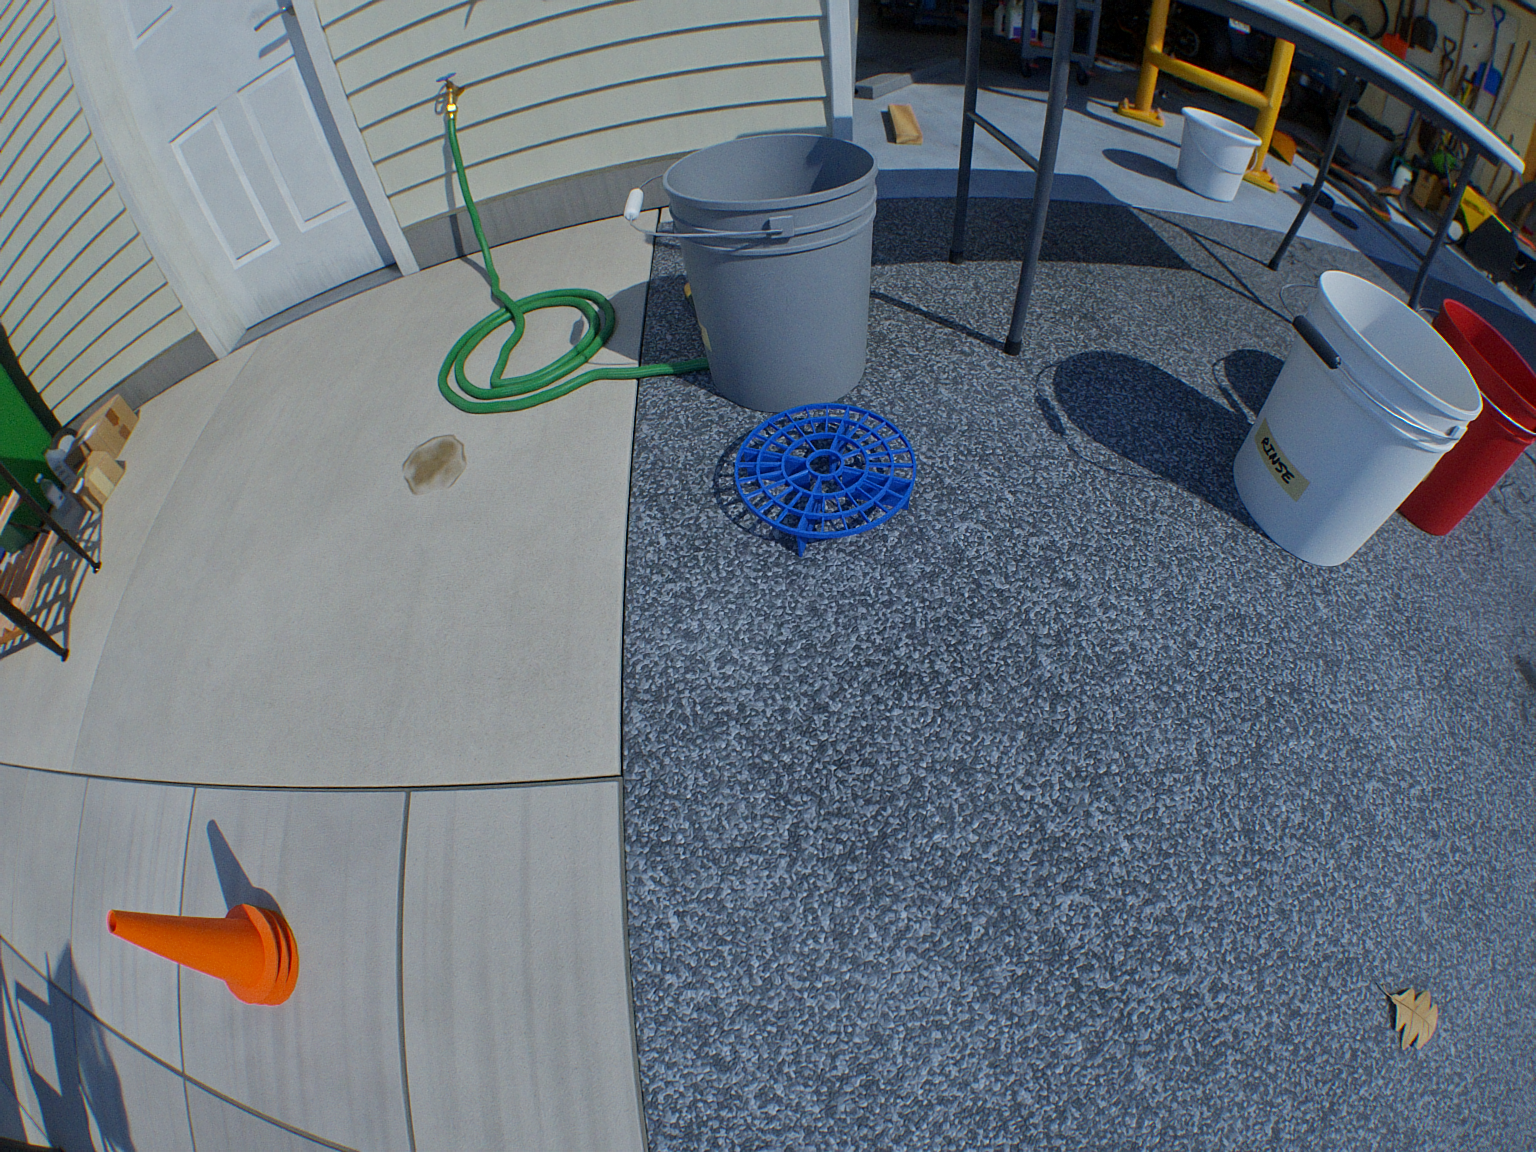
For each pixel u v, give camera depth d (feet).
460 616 2.659
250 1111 1.351
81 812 2.058
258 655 2.624
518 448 3.228
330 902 1.937
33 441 3.597
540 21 3.159
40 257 2.418
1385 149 7.222
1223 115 7.930
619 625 2.587
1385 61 1.154
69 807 2.059
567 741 2.314
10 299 2.438
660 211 4.887
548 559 2.793
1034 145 5.589
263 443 3.673
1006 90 7.216
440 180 4.136
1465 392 1.612
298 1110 1.409
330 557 2.939
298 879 1.981
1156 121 6.567
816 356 2.894
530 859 2.055
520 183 4.358
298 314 4.881
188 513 3.384
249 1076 1.445
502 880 2.012
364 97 3.219
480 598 2.704
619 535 2.835
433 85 3.353
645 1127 1.551
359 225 4.551
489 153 4.038
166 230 3.391
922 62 7.644
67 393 4.027
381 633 2.640
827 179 2.780
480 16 2.966
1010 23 7.871
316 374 4.082
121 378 4.350
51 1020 1.171
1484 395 1.656
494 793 2.195
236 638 2.697
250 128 3.172
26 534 3.643
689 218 2.335
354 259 4.848
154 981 1.591
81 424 4.546
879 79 6.807
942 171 5.032
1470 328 2.019
